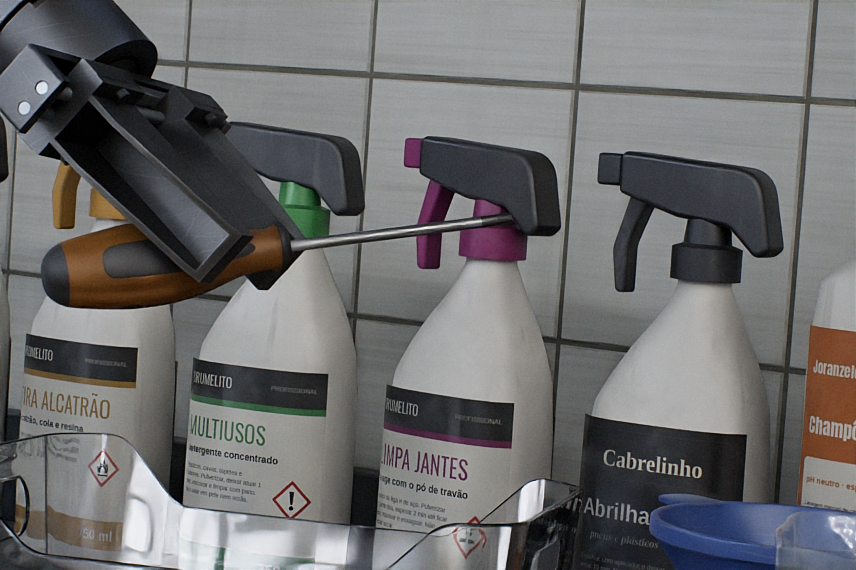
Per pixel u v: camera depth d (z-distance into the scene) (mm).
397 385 1300
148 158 904
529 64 1473
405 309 1527
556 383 1468
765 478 1214
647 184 1224
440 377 1275
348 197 1340
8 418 1589
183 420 1629
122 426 1409
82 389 1414
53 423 1427
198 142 977
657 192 1221
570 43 1457
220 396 1355
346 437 1357
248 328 1349
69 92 907
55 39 945
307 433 1337
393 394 1299
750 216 1198
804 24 1371
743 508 1036
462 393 1267
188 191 905
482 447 1261
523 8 1475
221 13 1606
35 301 1702
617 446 1214
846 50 1357
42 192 1697
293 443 1338
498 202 1274
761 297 1389
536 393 1272
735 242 1397
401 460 1292
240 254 940
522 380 1265
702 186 1210
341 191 1339
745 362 1205
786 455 1381
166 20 1632
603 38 1444
